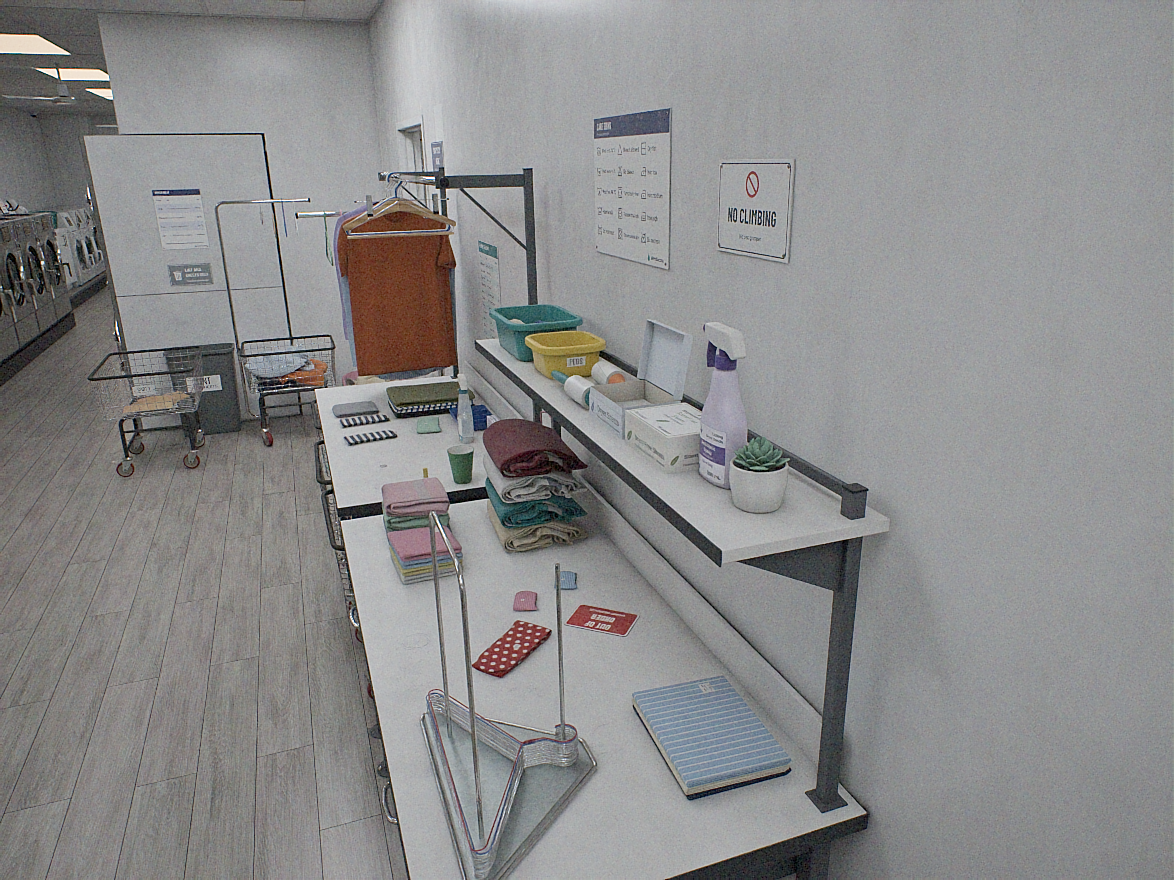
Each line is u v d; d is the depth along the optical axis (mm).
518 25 2531
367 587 2028
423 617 1890
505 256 3037
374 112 5977
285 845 2367
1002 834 1053
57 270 9920
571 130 2210
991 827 1070
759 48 1338
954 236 1001
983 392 990
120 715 2942
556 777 1378
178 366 5778
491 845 1183
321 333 6308
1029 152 888
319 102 5835
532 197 2461
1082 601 897
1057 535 917
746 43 1371
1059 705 944
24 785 2615
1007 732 1023
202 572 3970
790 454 1300
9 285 8522
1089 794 921
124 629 3492
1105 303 827
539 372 1996
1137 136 775
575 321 2092
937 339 1050
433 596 1980
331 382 5861
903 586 1173
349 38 5781
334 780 2614
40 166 14461
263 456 5542
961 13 949
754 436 1392
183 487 5028
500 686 1636
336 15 5498
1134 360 806
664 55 1652
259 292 6071
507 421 2361
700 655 1727
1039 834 996
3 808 2522
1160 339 779
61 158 15041
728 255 1515
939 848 1172
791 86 1270
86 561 4101
